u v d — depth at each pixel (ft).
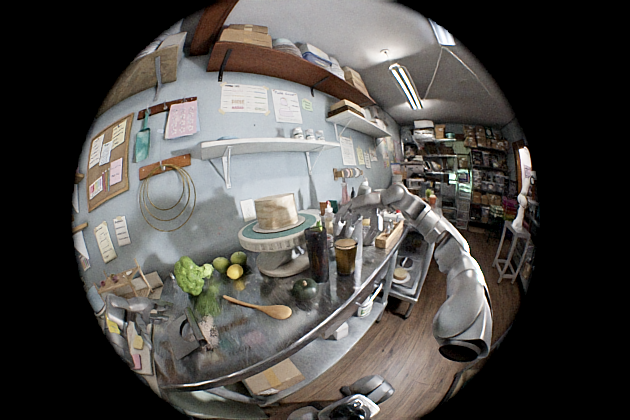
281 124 2.613
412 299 2.560
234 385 1.134
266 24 0.888
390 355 1.897
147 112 0.838
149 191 1.281
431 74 1.835
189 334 0.657
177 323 0.710
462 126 4.558
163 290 1.137
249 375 0.483
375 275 1.348
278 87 2.365
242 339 0.743
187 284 1.065
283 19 0.803
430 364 1.034
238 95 1.894
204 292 1.256
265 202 1.470
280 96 2.446
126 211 0.982
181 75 0.979
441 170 6.433
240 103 1.976
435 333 0.219
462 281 0.291
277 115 2.502
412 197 0.820
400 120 7.490
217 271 1.598
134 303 0.336
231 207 2.258
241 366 0.507
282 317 0.962
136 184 1.084
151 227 1.354
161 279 1.439
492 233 3.815
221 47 0.825
